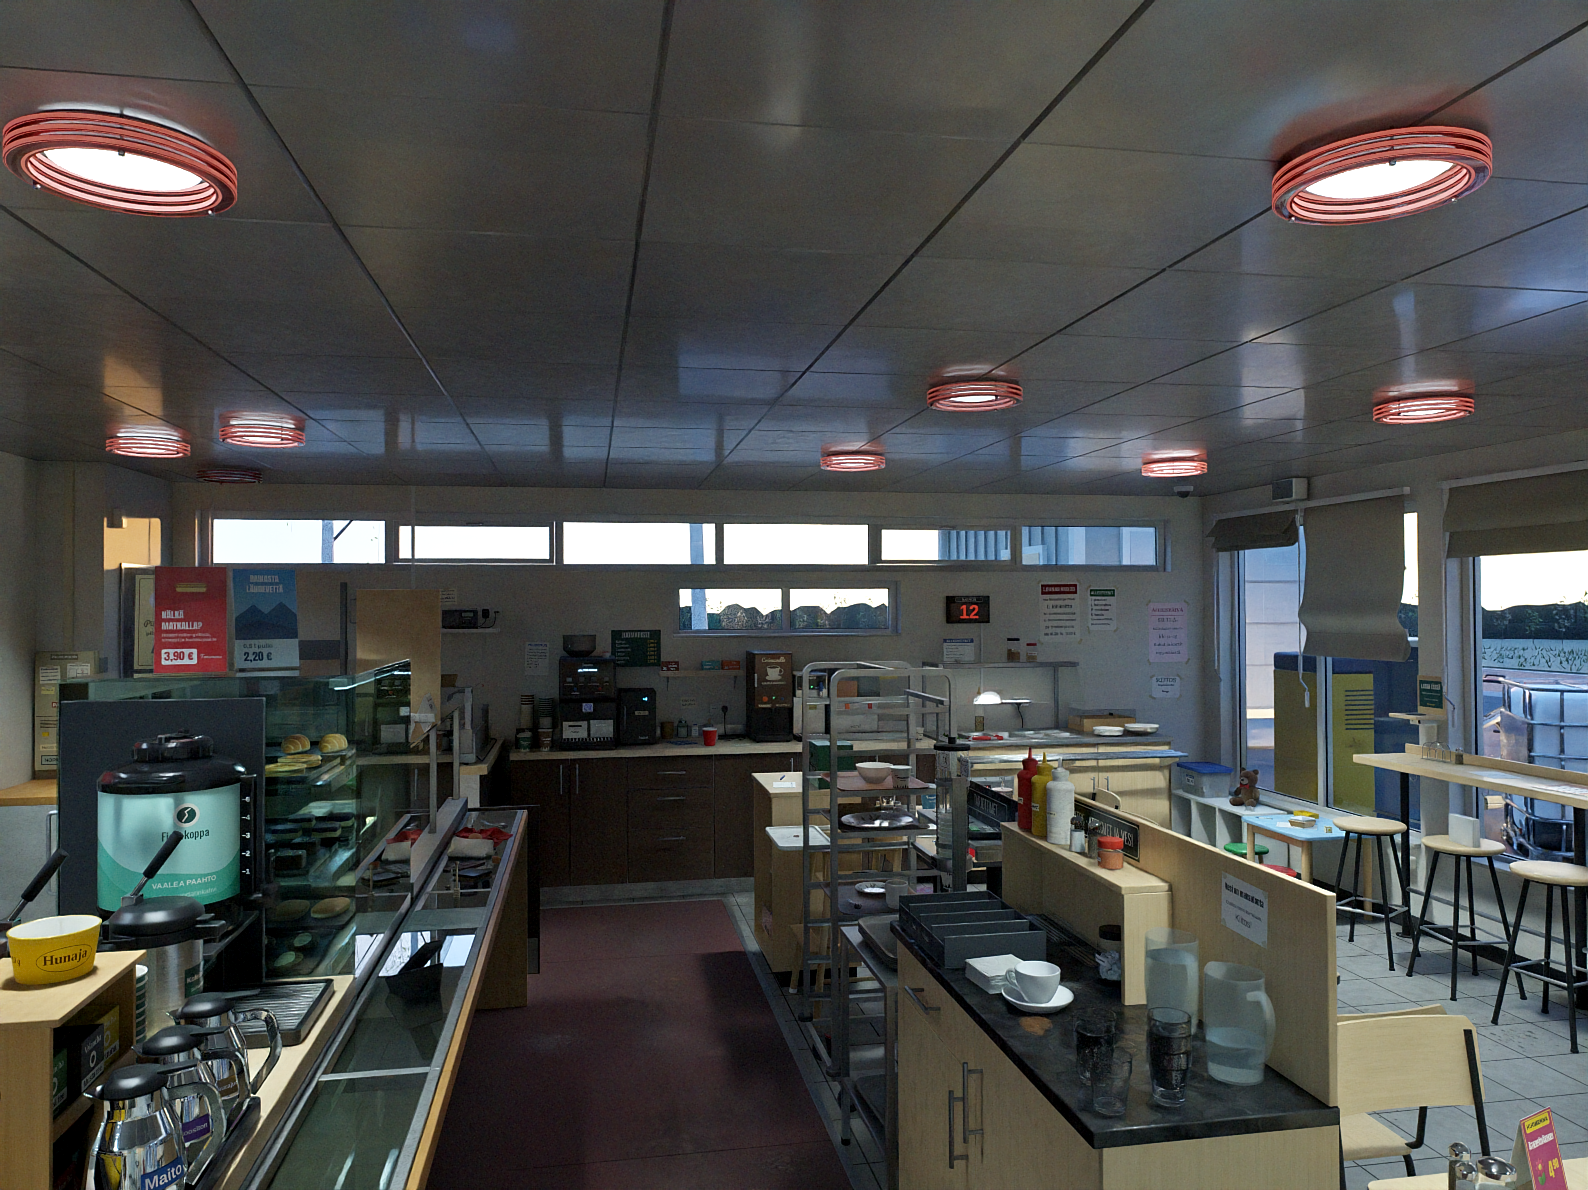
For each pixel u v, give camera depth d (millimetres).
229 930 2167
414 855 3666
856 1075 3558
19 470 5464
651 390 3872
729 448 5312
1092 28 1450
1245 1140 1819
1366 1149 2598
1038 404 4179
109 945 1826
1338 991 4922
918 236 2265
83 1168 1391
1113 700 7689
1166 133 1774
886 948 3242
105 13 1402
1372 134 1747
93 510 5680
